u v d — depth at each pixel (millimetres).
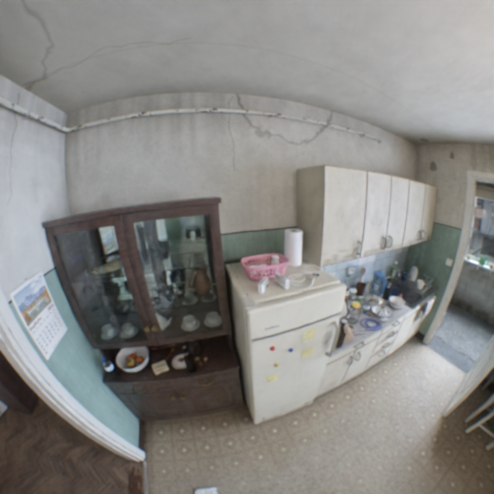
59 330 618
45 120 457
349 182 1069
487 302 1536
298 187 1292
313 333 927
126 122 847
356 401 1282
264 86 903
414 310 1504
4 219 344
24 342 351
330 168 1000
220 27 395
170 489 529
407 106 829
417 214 1437
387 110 988
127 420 884
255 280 1010
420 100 687
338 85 810
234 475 731
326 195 1042
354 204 1129
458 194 1252
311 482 617
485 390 624
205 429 1143
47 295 594
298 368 1001
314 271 1083
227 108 1006
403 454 583
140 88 734
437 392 995
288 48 535
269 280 1005
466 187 1135
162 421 1158
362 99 923
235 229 1258
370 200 1168
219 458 879
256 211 1266
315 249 1201
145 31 327
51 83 345
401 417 941
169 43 439
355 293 1737
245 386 1207
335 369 1251
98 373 836
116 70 503
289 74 758
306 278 1003
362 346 1197
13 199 390
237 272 1119
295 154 1230
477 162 924
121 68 504
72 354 662
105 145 846
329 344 1020
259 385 944
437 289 1569
